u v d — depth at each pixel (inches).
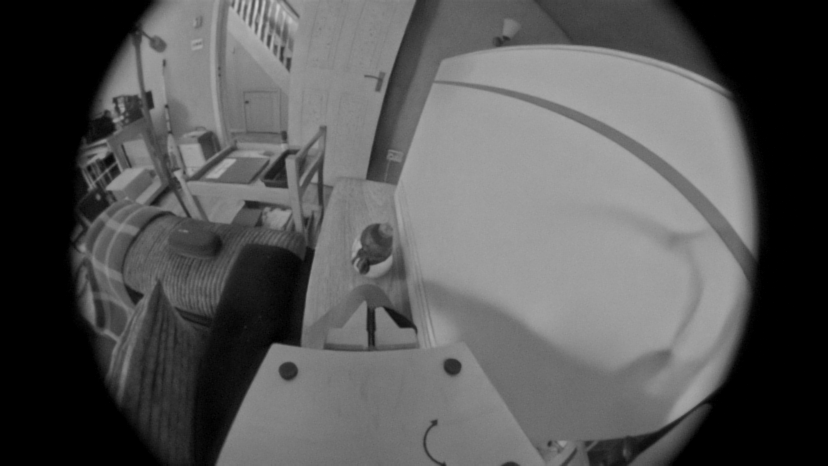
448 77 8.42
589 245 2.29
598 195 2.15
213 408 2.60
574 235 2.61
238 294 7.09
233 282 7.36
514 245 4.08
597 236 2.15
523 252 3.79
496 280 4.51
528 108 3.61
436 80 10.19
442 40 34.40
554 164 3.06
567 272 2.65
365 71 35.92
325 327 6.32
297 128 44.25
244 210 20.74
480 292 5.04
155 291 2.26
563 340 2.38
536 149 3.51
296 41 25.74
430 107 10.87
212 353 4.36
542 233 3.34
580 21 17.70
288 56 67.88
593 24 15.24
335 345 2.21
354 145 51.54
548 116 3.06
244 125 68.43
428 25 30.70
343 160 54.71
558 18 22.55
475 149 5.94
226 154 15.71
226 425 2.44
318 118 43.39
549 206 3.20
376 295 4.95
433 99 10.47
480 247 5.34
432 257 8.48
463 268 6.05
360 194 16.84
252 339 6.06
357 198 16.26
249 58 43.77
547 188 3.26
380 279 11.27
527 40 32.58
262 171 16.43
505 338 3.78
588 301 2.13
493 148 5.03
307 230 24.16
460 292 6.01
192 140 26.25
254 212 21.36
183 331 3.29
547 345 2.67
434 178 9.20
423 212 10.20
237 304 6.71
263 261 9.16
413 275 10.63
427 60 38.87
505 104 4.42
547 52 2.61
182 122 25.19
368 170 64.13
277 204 26.55
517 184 4.11
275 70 54.68
